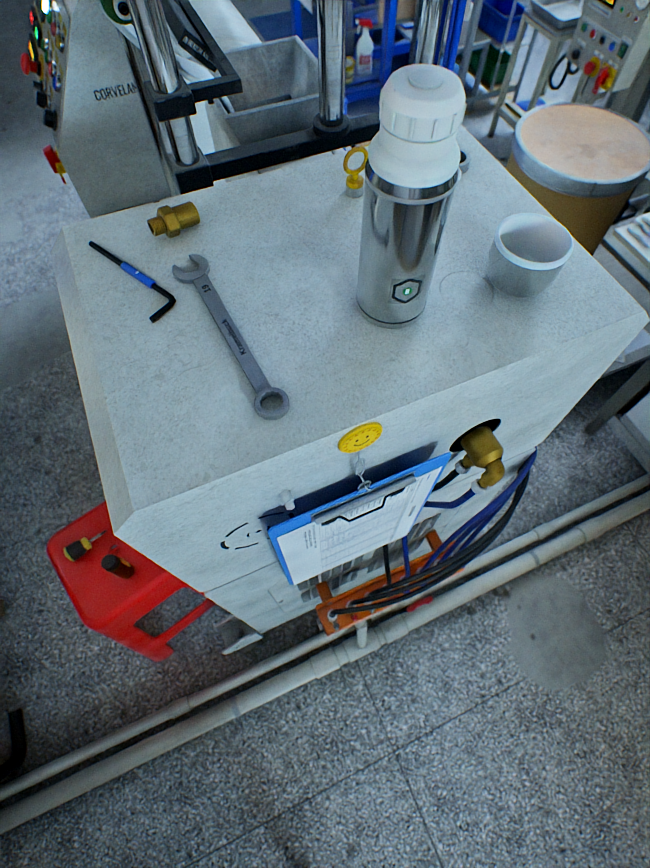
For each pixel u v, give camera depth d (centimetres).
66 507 157.1
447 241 54.1
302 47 80.1
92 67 85.3
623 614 142.0
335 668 131.0
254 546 60.0
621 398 149.7
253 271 51.6
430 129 30.8
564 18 206.5
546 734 127.3
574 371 55.9
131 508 38.9
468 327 48.0
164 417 42.8
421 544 116.2
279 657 132.0
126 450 41.2
